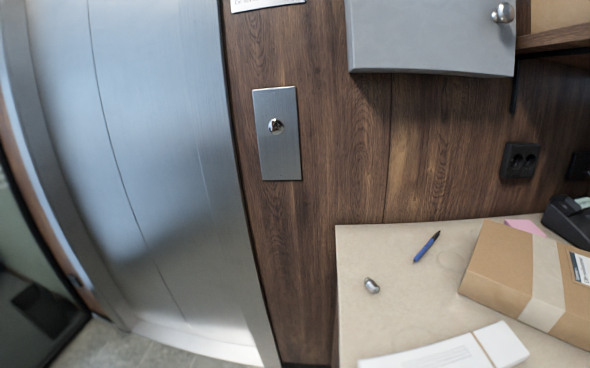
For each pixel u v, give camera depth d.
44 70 0.565
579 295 0.167
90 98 0.586
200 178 0.636
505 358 0.165
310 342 0.737
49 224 0.750
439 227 0.456
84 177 0.718
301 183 0.493
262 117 0.444
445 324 0.242
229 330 0.946
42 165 0.644
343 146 0.450
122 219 0.763
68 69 0.555
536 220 0.407
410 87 0.388
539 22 0.232
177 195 0.673
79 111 0.610
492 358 0.171
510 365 0.159
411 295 0.302
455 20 0.264
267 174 0.489
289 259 0.580
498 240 0.309
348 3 0.299
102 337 0.935
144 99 0.566
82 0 0.461
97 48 0.519
